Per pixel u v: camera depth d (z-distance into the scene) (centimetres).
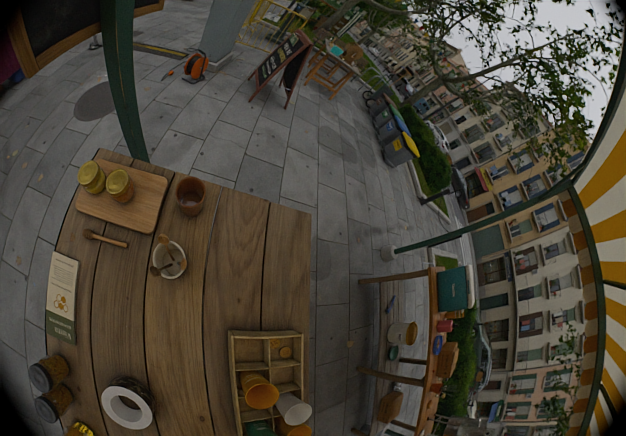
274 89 200.0
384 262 209.2
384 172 294.6
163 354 18.8
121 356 11.5
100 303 13.3
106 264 17.5
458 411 121.7
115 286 17.6
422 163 453.3
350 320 148.7
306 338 41.8
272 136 169.5
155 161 90.2
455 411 123.9
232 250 40.0
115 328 13.7
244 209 45.6
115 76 14.3
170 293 26.5
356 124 301.4
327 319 135.6
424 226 342.0
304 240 53.9
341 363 123.5
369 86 493.6
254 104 169.4
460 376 170.6
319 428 76.2
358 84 456.5
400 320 151.3
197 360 23.2
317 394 96.4
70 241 11.1
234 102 153.2
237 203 44.9
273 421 20.8
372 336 156.7
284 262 47.4
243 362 28.9
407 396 149.6
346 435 80.3
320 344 121.7
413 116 497.1
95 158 18.7
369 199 233.3
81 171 12.6
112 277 17.7
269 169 154.3
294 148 182.1
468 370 165.7
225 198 43.1
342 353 128.9
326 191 188.2
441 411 146.2
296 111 208.6
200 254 34.5
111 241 19.3
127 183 21.2
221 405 19.6
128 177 21.5
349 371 123.5
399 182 324.4
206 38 103.6
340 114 278.9
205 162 118.2
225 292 35.0
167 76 105.1
